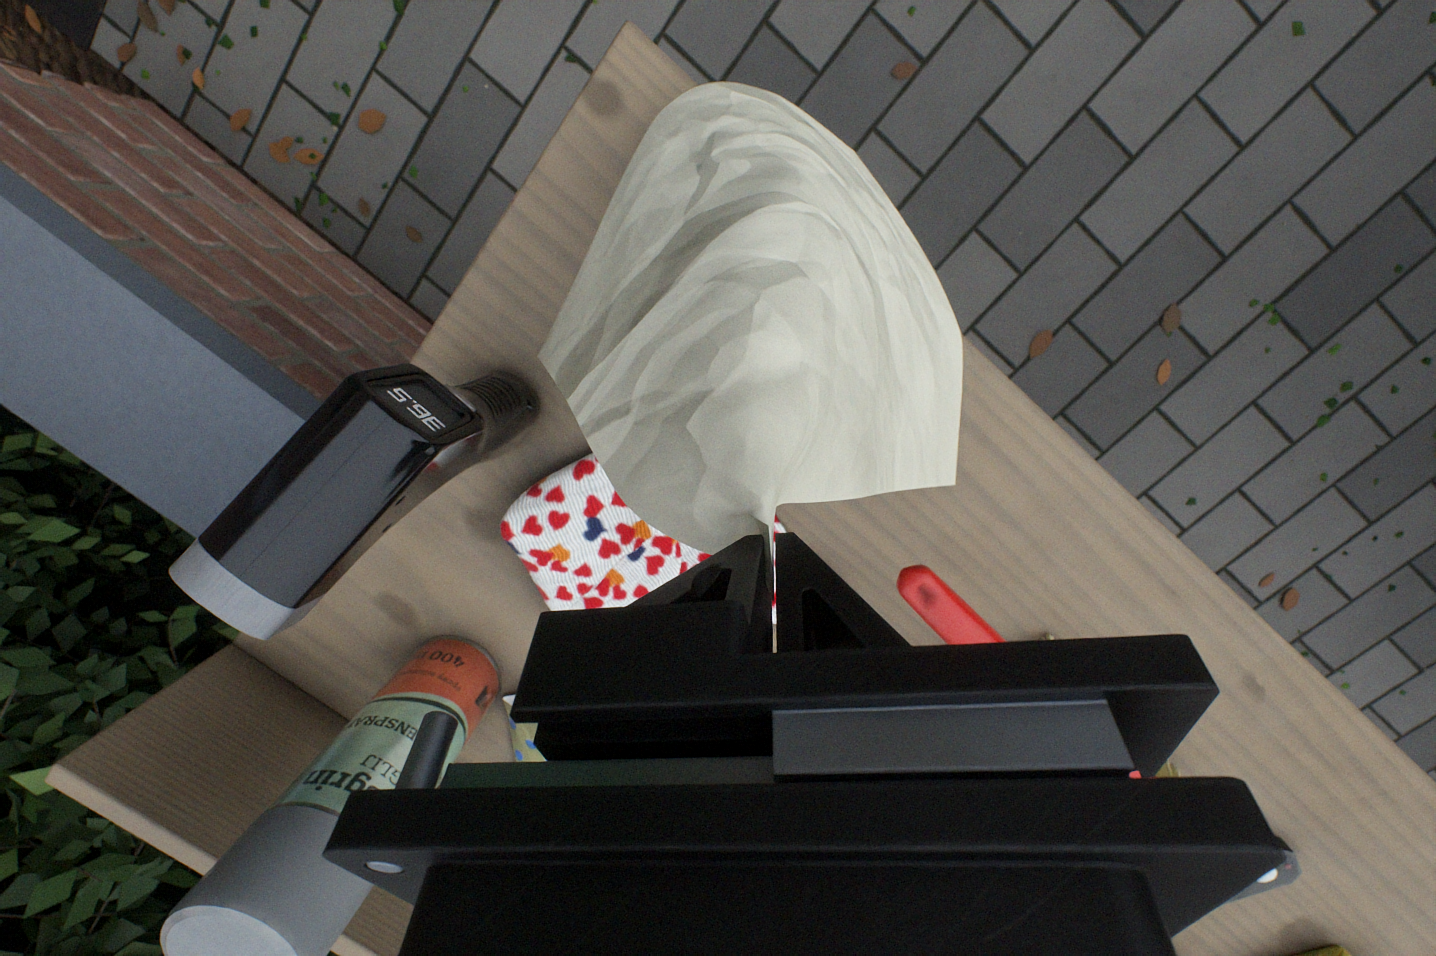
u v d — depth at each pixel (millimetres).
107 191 806
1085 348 1091
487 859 74
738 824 69
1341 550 1175
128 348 711
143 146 949
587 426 178
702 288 176
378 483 219
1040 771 71
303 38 1023
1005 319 1085
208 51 1043
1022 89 972
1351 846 435
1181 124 971
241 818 378
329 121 1064
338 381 840
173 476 762
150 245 786
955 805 67
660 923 67
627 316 205
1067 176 1006
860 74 982
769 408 142
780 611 119
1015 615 396
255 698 434
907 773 73
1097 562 380
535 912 69
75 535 835
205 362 710
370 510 220
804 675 80
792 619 117
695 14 972
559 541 375
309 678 458
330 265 1068
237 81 1055
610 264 248
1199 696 73
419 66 1026
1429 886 441
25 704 612
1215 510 1168
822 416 162
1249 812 62
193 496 769
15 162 727
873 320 225
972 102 982
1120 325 1074
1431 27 907
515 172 1068
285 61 1039
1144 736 80
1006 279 1064
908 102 989
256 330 800
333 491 215
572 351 240
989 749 73
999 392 351
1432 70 924
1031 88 970
